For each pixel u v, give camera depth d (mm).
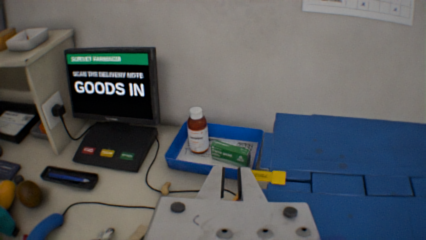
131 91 834
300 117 571
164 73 920
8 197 696
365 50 730
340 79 792
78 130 1000
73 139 934
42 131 993
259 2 738
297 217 120
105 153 867
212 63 864
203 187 186
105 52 809
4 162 856
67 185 788
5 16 946
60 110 846
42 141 968
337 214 381
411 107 772
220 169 214
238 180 201
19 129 1025
